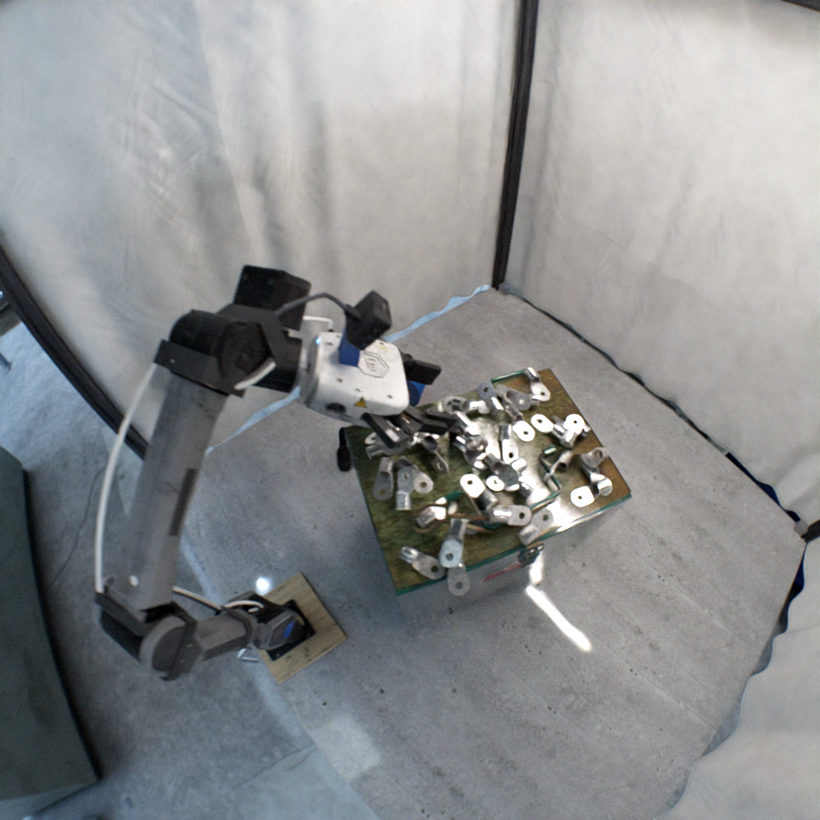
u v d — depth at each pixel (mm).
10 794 445
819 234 443
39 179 339
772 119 406
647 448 858
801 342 561
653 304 830
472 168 880
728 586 630
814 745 259
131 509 273
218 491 805
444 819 413
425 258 992
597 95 648
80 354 532
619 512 763
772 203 491
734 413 776
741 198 540
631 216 767
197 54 374
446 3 533
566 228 934
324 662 596
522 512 415
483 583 511
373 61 557
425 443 467
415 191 814
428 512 416
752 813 241
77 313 485
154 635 250
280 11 406
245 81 452
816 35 263
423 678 581
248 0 359
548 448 465
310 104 548
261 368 330
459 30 585
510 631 629
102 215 434
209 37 367
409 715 538
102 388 601
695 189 602
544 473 461
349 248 820
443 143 779
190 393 284
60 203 381
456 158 822
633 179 713
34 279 407
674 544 706
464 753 492
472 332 1101
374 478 461
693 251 691
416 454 481
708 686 508
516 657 598
